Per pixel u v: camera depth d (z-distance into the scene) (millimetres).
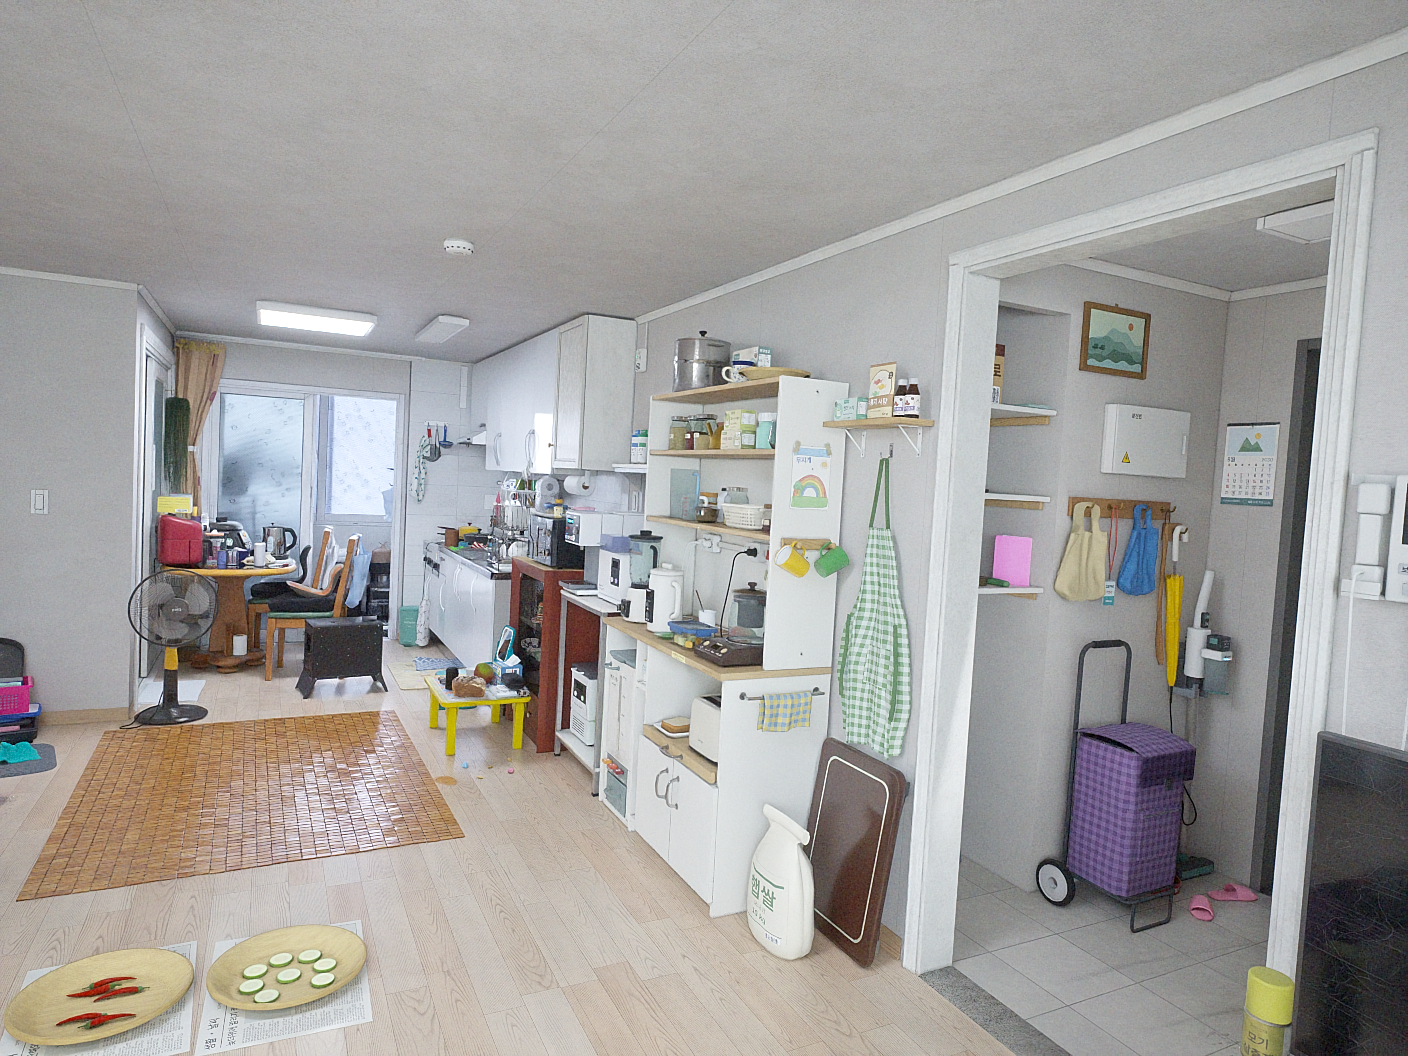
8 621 4339
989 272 2463
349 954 2486
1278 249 2827
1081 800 3027
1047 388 3135
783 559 2860
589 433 4626
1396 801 1338
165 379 5984
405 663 6174
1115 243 2121
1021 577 3148
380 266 3781
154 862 3012
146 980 2340
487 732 4713
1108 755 2934
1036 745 3137
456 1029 2217
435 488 7081
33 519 4356
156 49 1844
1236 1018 2449
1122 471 3141
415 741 4494
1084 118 1933
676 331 4255
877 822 2649
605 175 2472
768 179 2432
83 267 4145
